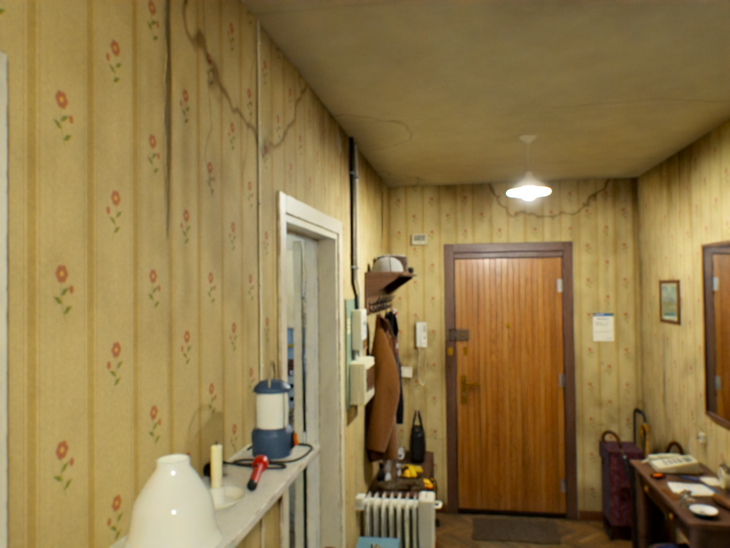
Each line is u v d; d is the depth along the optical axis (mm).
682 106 2678
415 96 2491
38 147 847
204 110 1394
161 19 1200
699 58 2105
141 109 1120
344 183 3021
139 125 1112
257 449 1496
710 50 2033
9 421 785
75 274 923
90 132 966
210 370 1404
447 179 4464
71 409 909
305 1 1649
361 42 1931
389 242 4774
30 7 835
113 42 1033
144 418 1114
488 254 4643
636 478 3338
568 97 2529
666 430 3895
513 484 4578
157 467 1000
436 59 2085
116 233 1033
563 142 3336
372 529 3520
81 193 940
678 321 3607
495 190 4641
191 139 1325
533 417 4563
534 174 4303
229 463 1432
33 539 825
